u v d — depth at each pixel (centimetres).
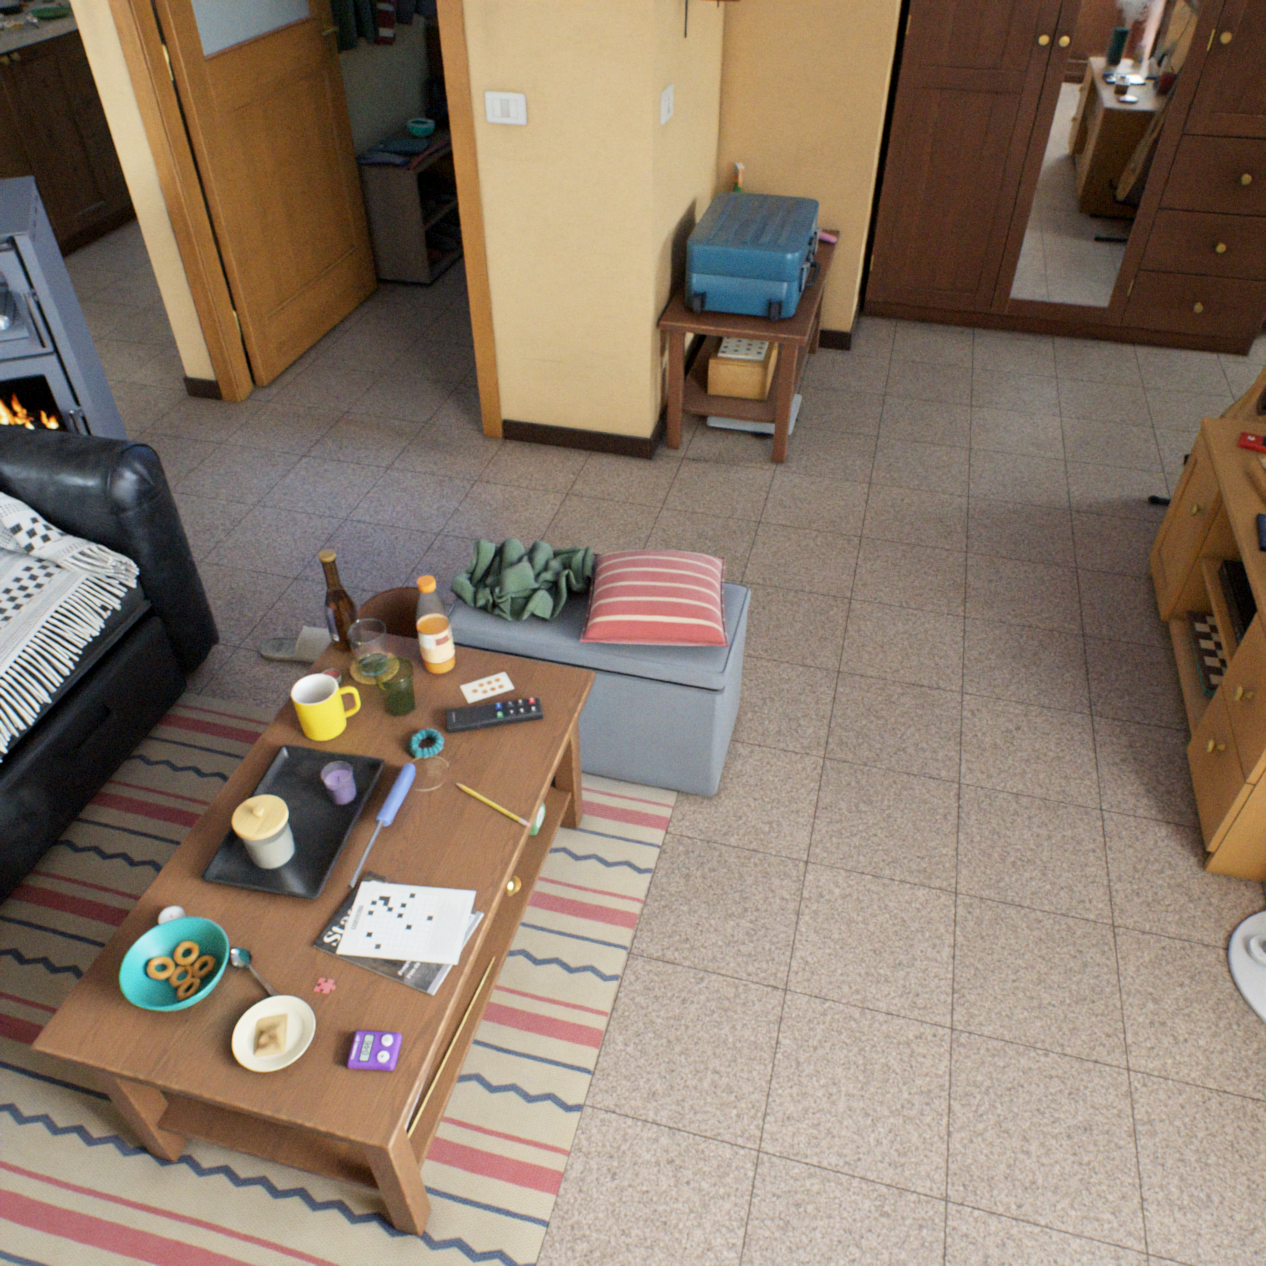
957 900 212.2
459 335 417.3
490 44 274.9
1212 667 246.8
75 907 210.4
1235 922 208.2
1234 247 377.8
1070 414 367.6
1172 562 272.0
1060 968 200.4
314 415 367.1
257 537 310.1
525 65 276.0
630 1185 170.1
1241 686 203.9
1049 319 414.0
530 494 328.1
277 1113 136.7
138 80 305.3
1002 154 378.3
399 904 160.7
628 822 227.1
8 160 436.6
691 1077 183.9
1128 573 296.5
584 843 222.7
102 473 218.9
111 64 305.5
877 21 334.2
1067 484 332.5
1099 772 238.8
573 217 299.3
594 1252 162.5
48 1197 168.2
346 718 192.5
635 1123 177.8
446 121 478.8
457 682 199.9
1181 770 239.3
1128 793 234.0
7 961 201.0
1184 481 271.0
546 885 214.4
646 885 214.8
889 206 399.1
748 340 347.9
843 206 373.4
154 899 162.1
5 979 198.0
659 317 324.6
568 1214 166.7
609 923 207.5
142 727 237.3
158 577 236.3
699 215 358.9
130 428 360.0
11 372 262.1
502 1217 165.9
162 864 218.5
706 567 219.4
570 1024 191.0
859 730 249.0
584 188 293.1
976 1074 184.3
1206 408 370.9
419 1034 145.1
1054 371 393.0
